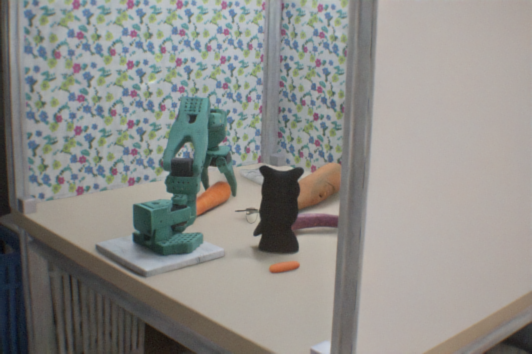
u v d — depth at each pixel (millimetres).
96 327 2107
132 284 1019
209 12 1563
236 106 1673
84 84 1385
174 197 1116
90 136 1418
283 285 1002
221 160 1360
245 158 1725
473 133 786
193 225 1258
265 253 1129
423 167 728
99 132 1431
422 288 774
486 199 838
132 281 1018
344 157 685
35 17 1283
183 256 1069
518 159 878
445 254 795
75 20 1342
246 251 1135
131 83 1461
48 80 1329
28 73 1297
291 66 1676
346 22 1533
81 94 1385
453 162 768
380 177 679
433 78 710
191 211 1157
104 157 1451
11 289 1795
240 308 921
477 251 848
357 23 651
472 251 839
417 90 694
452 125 752
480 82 777
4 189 2114
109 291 1099
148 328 2491
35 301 1345
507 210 883
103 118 1431
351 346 715
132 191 1467
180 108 1183
